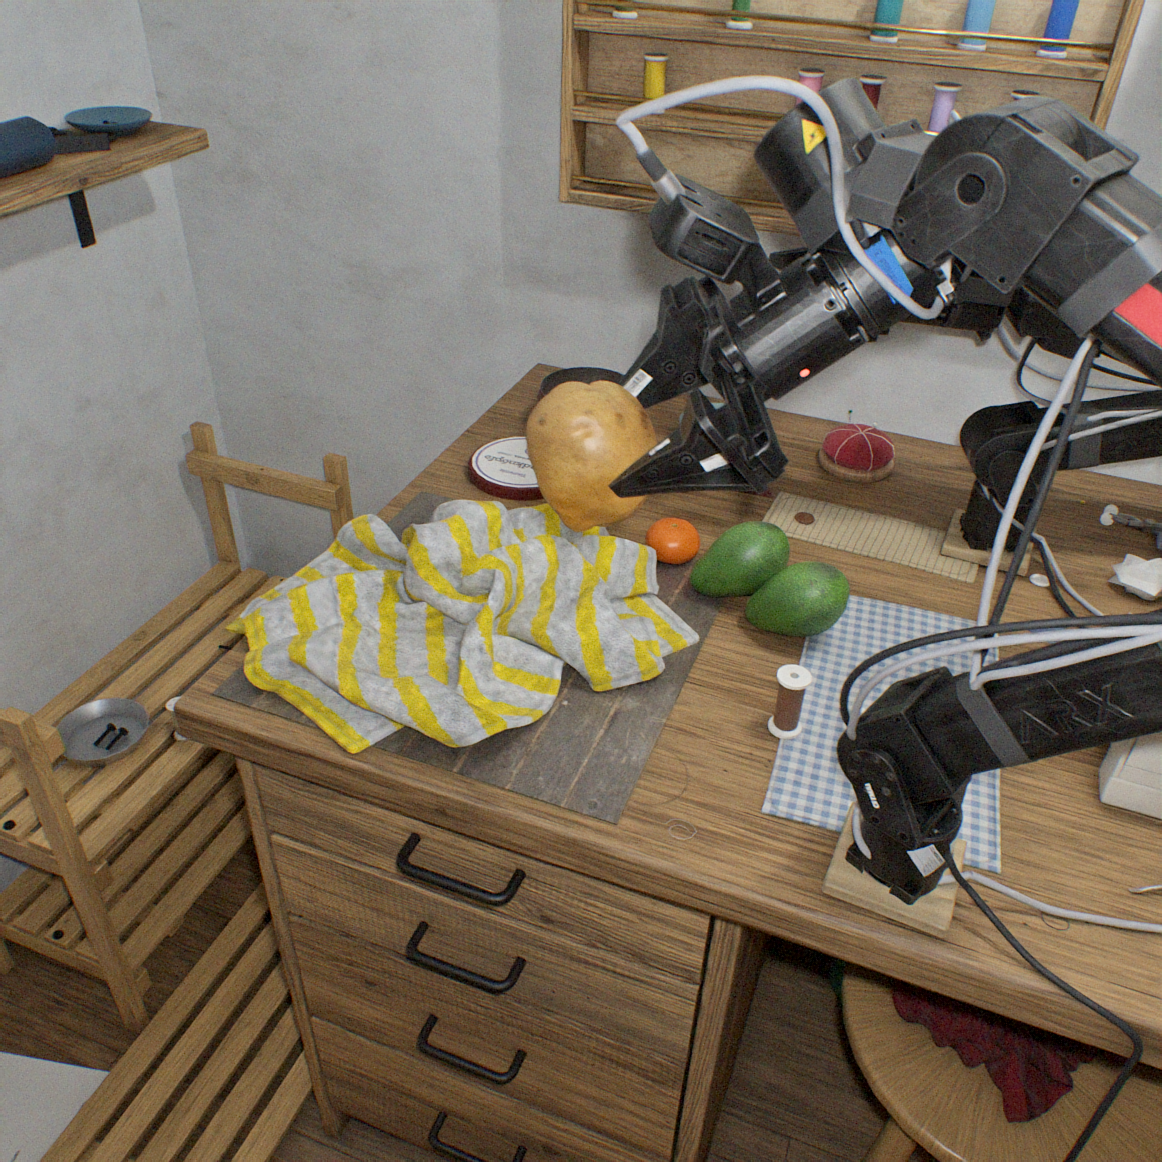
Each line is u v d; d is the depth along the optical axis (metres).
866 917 0.694
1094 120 0.975
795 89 0.430
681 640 0.919
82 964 1.382
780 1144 1.305
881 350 1.229
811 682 0.885
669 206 0.500
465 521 0.902
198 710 0.835
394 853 0.889
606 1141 1.032
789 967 1.511
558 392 0.573
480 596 0.909
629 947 0.838
